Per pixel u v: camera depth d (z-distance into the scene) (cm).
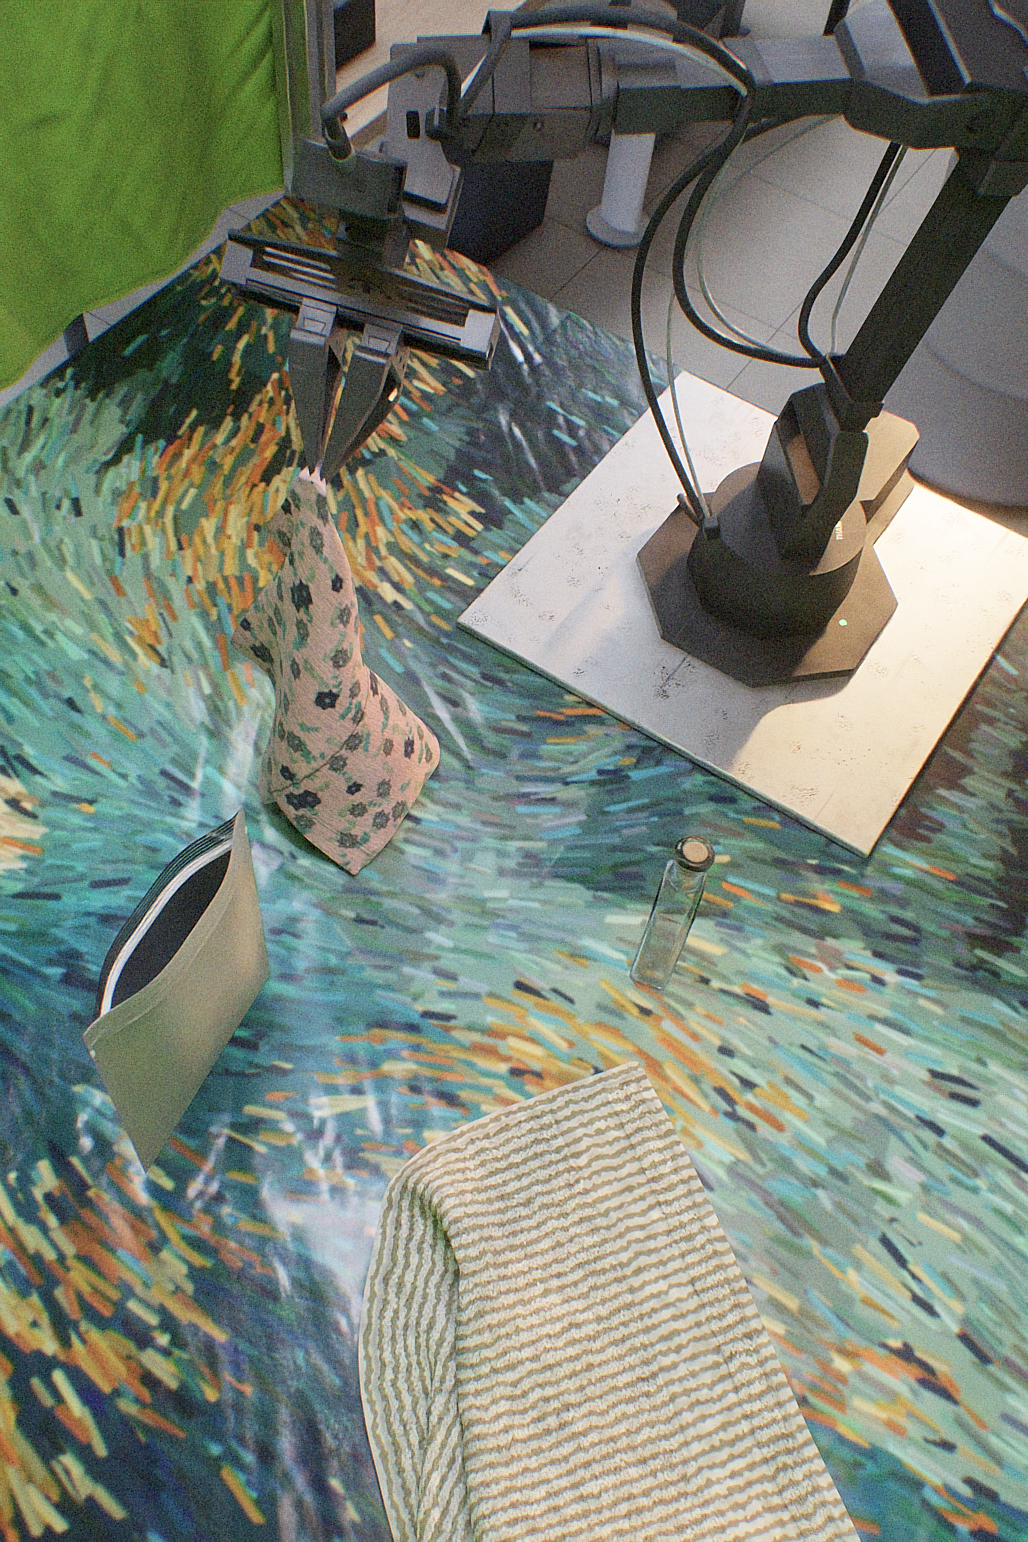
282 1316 82.9
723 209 292.0
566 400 127.1
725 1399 82.3
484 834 101.7
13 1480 77.5
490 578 115.0
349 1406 80.7
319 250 73.4
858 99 77.1
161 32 116.7
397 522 117.4
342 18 171.8
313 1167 87.7
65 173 116.6
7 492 115.3
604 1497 77.3
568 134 78.3
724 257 283.8
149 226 126.1
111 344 125.6
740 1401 82.3
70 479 116.7
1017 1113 93.8
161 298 129.4
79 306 126.6
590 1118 90.5
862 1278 87.1
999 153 78.9
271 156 136.1
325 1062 91.4
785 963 98.2
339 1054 91.7
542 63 75.7
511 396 126.8
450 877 99.6
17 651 106.9
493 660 110.5
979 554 119.8
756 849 103.1
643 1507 77.7
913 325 92.0
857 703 110.1
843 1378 83.9
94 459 118.1
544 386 127.9
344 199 66.1
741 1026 95.3
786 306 277.3
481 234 267.4
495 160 80.6
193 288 130.5
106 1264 83.7
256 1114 89.2
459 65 74.4
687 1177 89.0
